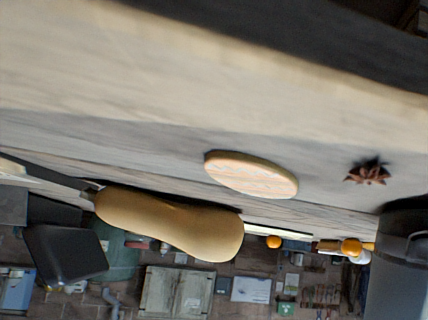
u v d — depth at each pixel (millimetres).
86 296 2544
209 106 93
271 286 3029
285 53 72
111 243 2145
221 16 68
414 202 190
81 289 2447
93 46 70
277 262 3069
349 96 79
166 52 69
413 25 419
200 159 155
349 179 139
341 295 3255
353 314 3255
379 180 133
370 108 82
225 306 2879
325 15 76
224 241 307
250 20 70
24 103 110
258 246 2765
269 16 71
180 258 2785
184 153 148
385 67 81
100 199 253
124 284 2636
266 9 71
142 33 64
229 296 2897
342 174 149
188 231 291
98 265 621
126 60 74
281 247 2808
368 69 79
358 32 79
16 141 166
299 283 3120
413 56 84
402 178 143
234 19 69
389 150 110
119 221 264
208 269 2844
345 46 77
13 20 65
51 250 452
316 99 81
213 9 67
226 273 2900
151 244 2726
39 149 178
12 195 349
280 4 73
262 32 71
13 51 77
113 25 63
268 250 2790
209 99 89
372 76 79
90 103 103
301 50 73
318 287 3094
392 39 82
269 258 2787
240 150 132
